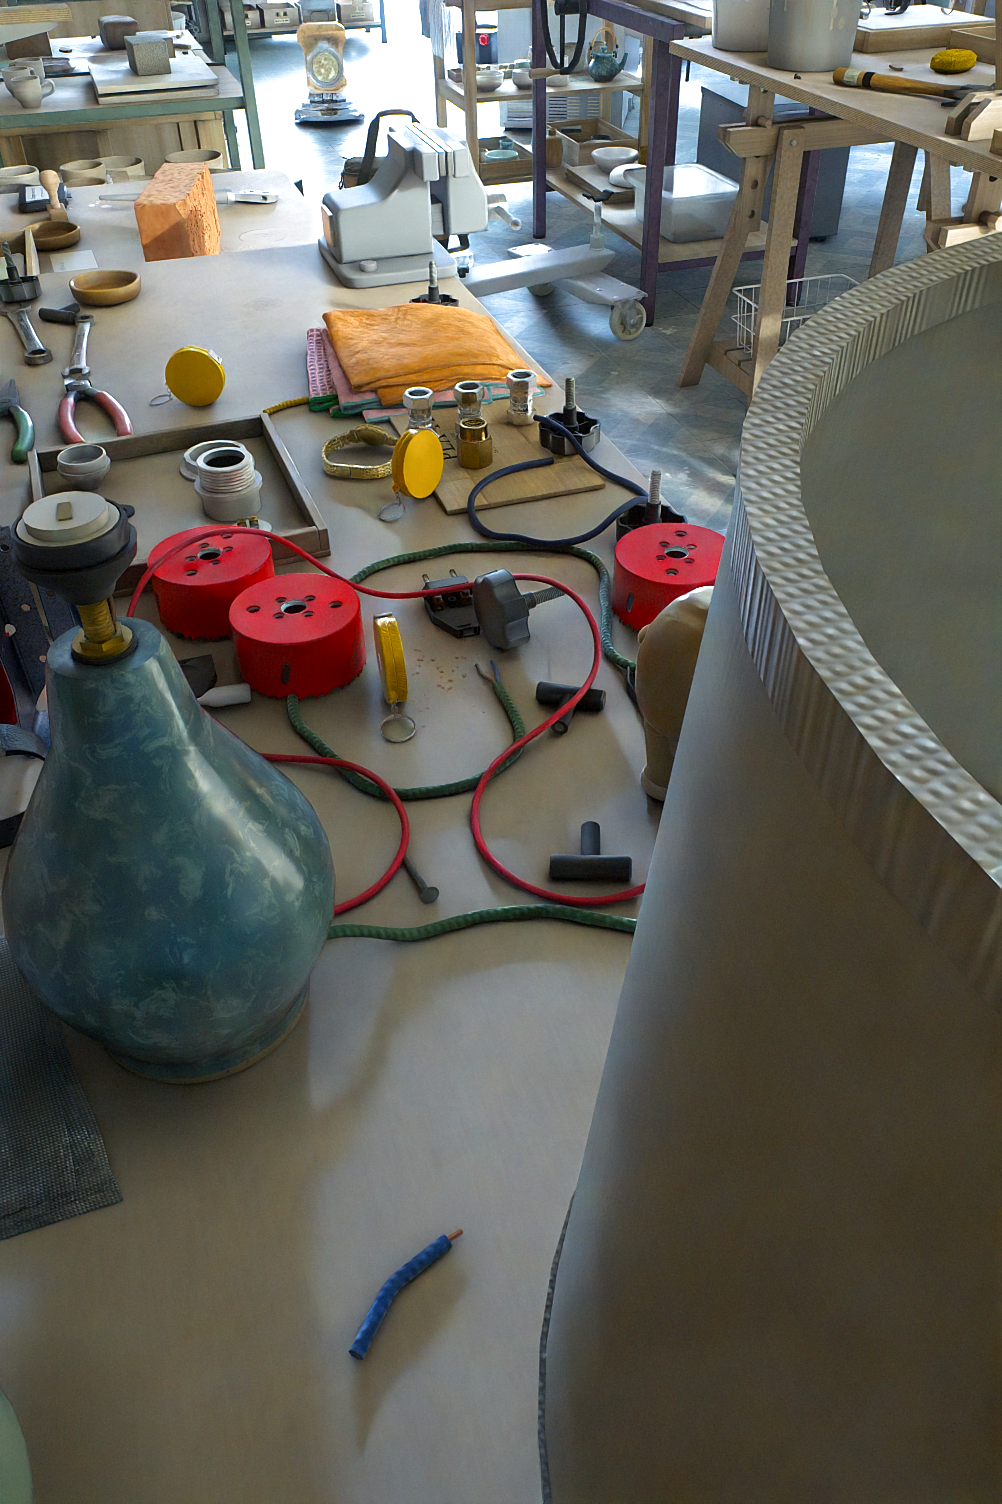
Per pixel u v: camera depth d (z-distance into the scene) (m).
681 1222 0.105
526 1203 0.440
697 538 0.745
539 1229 0.432
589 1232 0.146
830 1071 0.075
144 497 0.878
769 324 2.870
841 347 0.113
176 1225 0.436
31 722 0.665
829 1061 0.075
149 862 0.407
